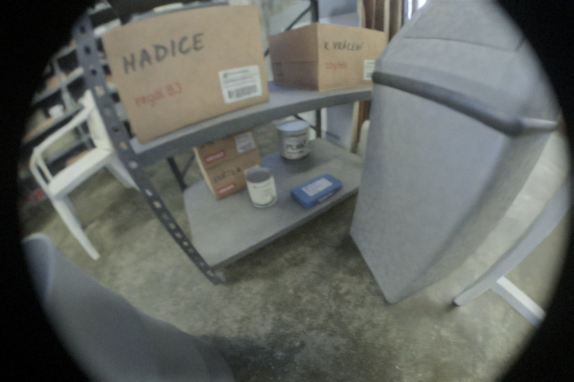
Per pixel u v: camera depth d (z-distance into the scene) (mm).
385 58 335
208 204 823
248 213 762
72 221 587
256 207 787
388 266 509
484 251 610
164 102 326
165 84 308
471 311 445
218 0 1460
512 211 742
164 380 170
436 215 309
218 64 351
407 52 287
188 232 852
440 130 261
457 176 248
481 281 376
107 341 125
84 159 797
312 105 481
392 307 530
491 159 184
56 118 1014
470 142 211
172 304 572
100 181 1399
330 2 777
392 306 533
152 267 694
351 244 748
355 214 681
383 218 501
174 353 243
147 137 337
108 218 961
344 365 414
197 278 662
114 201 1106
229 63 363
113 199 1128
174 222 421
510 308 392
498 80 142
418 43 268
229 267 701
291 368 421
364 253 662
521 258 261
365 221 613
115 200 1115
